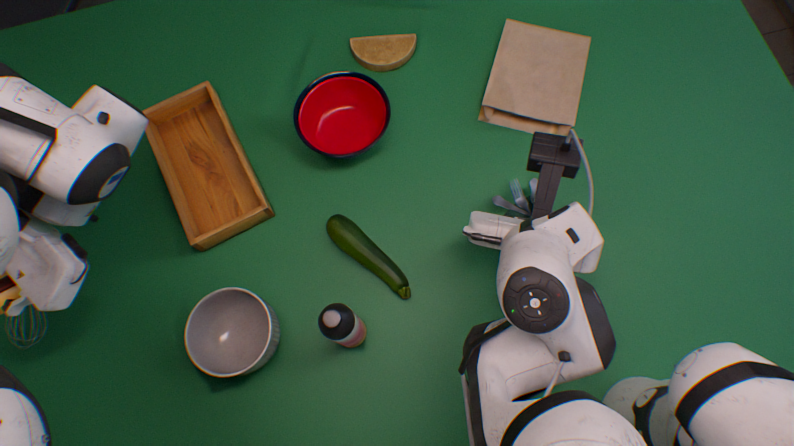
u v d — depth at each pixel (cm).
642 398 68.0
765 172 88.6
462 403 79.2
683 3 100.6
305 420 79.5
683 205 87.5
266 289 86.4
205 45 102.9
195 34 103.9
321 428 79.1
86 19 106.6
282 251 88.4
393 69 98.1
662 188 88.6
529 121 93.9
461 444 77.4
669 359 79.7
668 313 81.9
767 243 84.7
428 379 80.6
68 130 50.7
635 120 93.0
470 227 71.4
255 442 78.9
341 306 66.7
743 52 96.4
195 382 82.2
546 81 94.4
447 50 99.7
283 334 83.9
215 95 93.0
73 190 51.4
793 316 80.8
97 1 135.8
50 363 84.2
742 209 86.7
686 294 82.7
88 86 101.2
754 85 94.1
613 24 99.8
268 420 79.8
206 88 94.2
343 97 93.5
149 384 82.4
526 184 90.1
